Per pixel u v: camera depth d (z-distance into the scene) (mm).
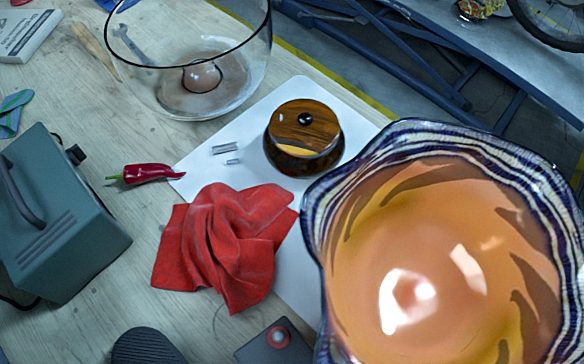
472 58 1956
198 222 445
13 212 371
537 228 359
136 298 443
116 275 457
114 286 450
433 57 1966
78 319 424
